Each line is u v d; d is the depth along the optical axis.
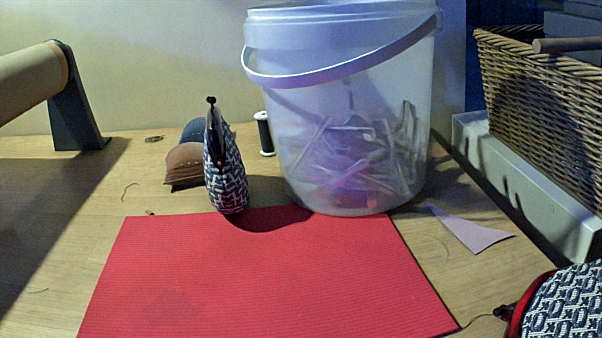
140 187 0.354
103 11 0.469
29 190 0.284
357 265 0.271
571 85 0.379
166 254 0.250
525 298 0.212
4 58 0.249
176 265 0.240
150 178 0.378
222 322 0.192
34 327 0.125
